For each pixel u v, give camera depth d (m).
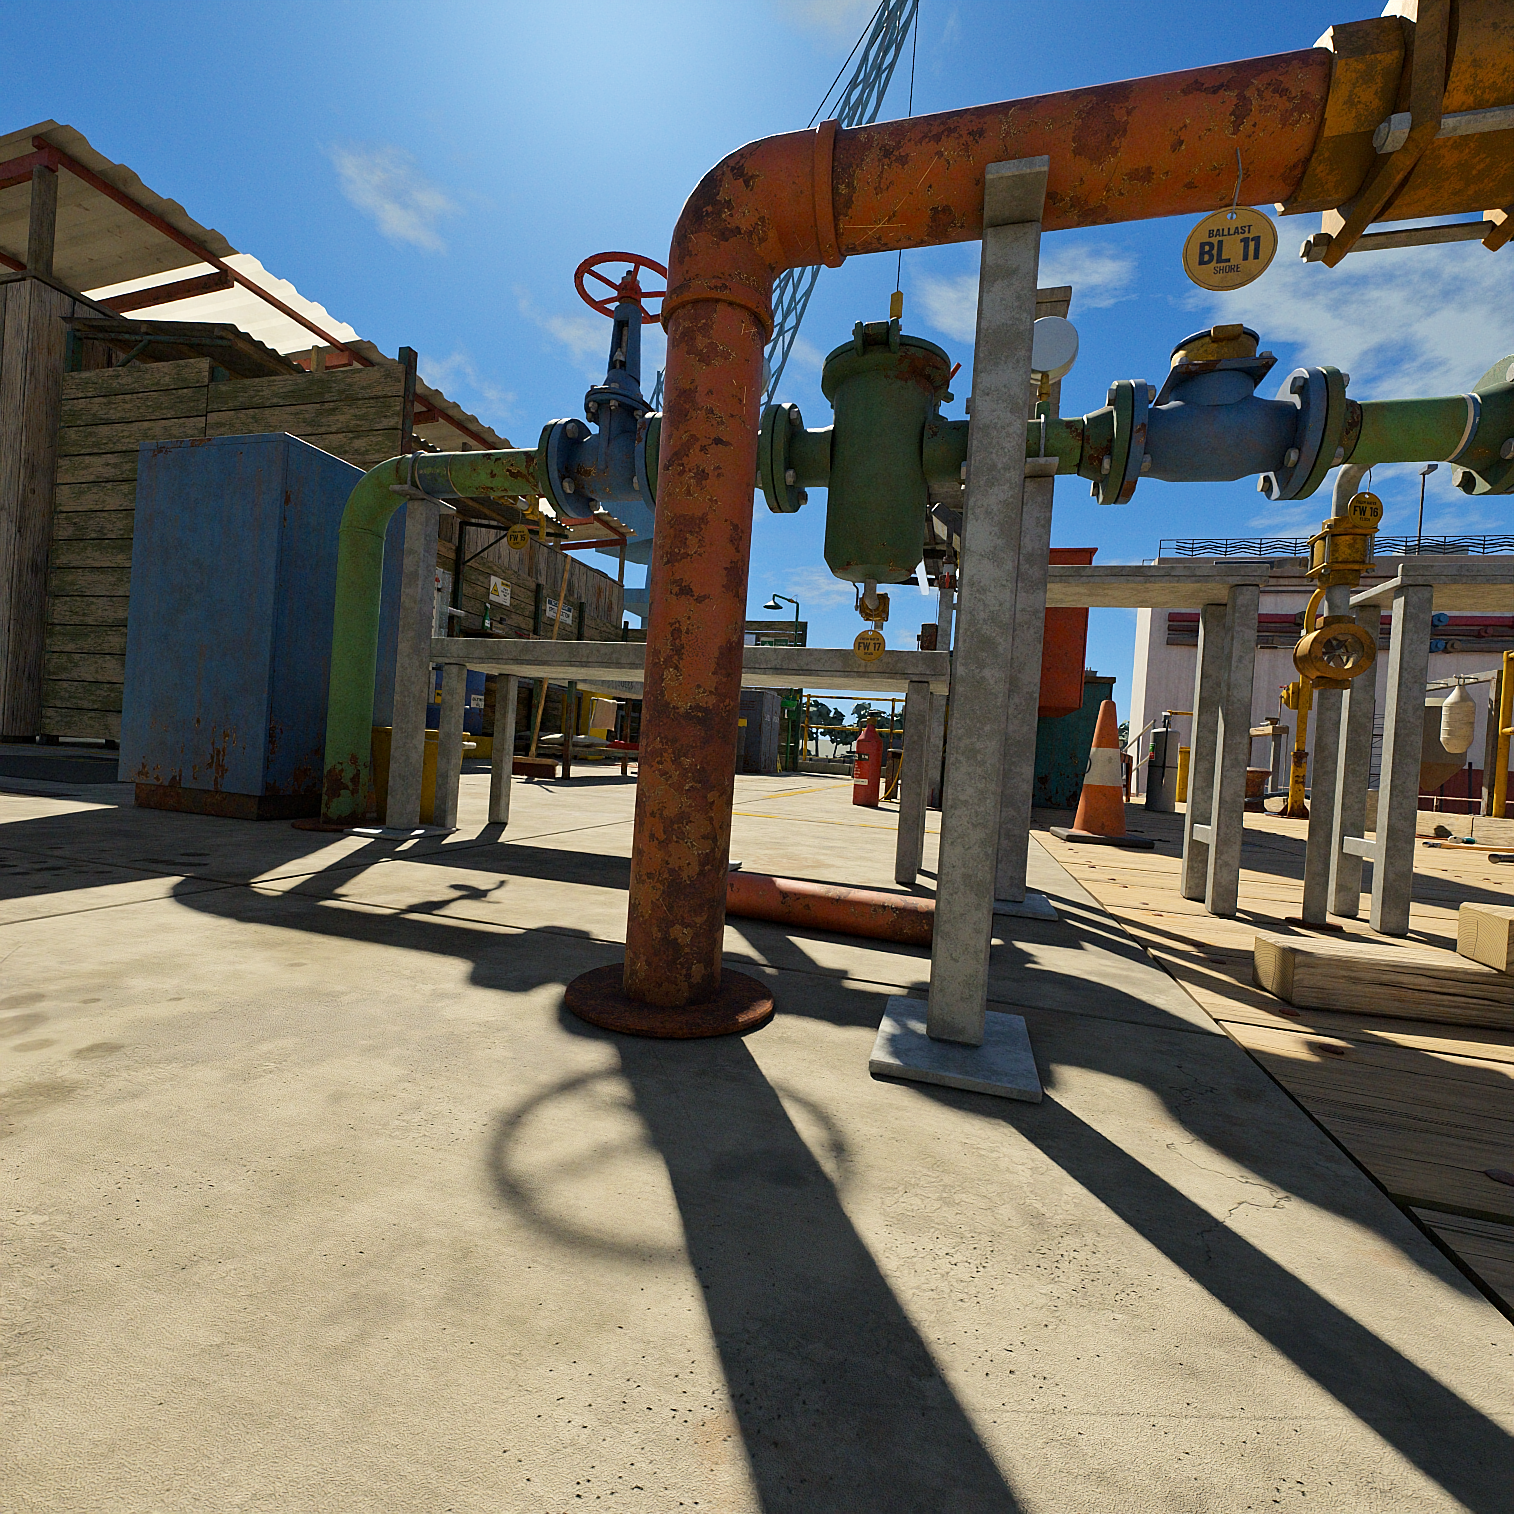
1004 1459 0.248
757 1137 0.444
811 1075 0.536
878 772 3.684
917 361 1.223
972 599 0.584
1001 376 0.580
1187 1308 0.325
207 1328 0.279
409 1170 0.387
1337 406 1.049
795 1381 0.273
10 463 3.990
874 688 1.607
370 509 1.606
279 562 1.621
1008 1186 0.411
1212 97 0.522
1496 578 1.192
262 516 1.625
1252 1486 0.245
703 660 0.630
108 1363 0.261
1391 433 1.076
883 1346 0.292
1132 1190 0.415
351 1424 0.244
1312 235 0.582
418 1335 0.282
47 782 2.152
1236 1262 0.359
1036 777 4.765
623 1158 0.412
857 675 1.426
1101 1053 0.617
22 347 3.976
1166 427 1.146
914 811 1.401
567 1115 0.455
